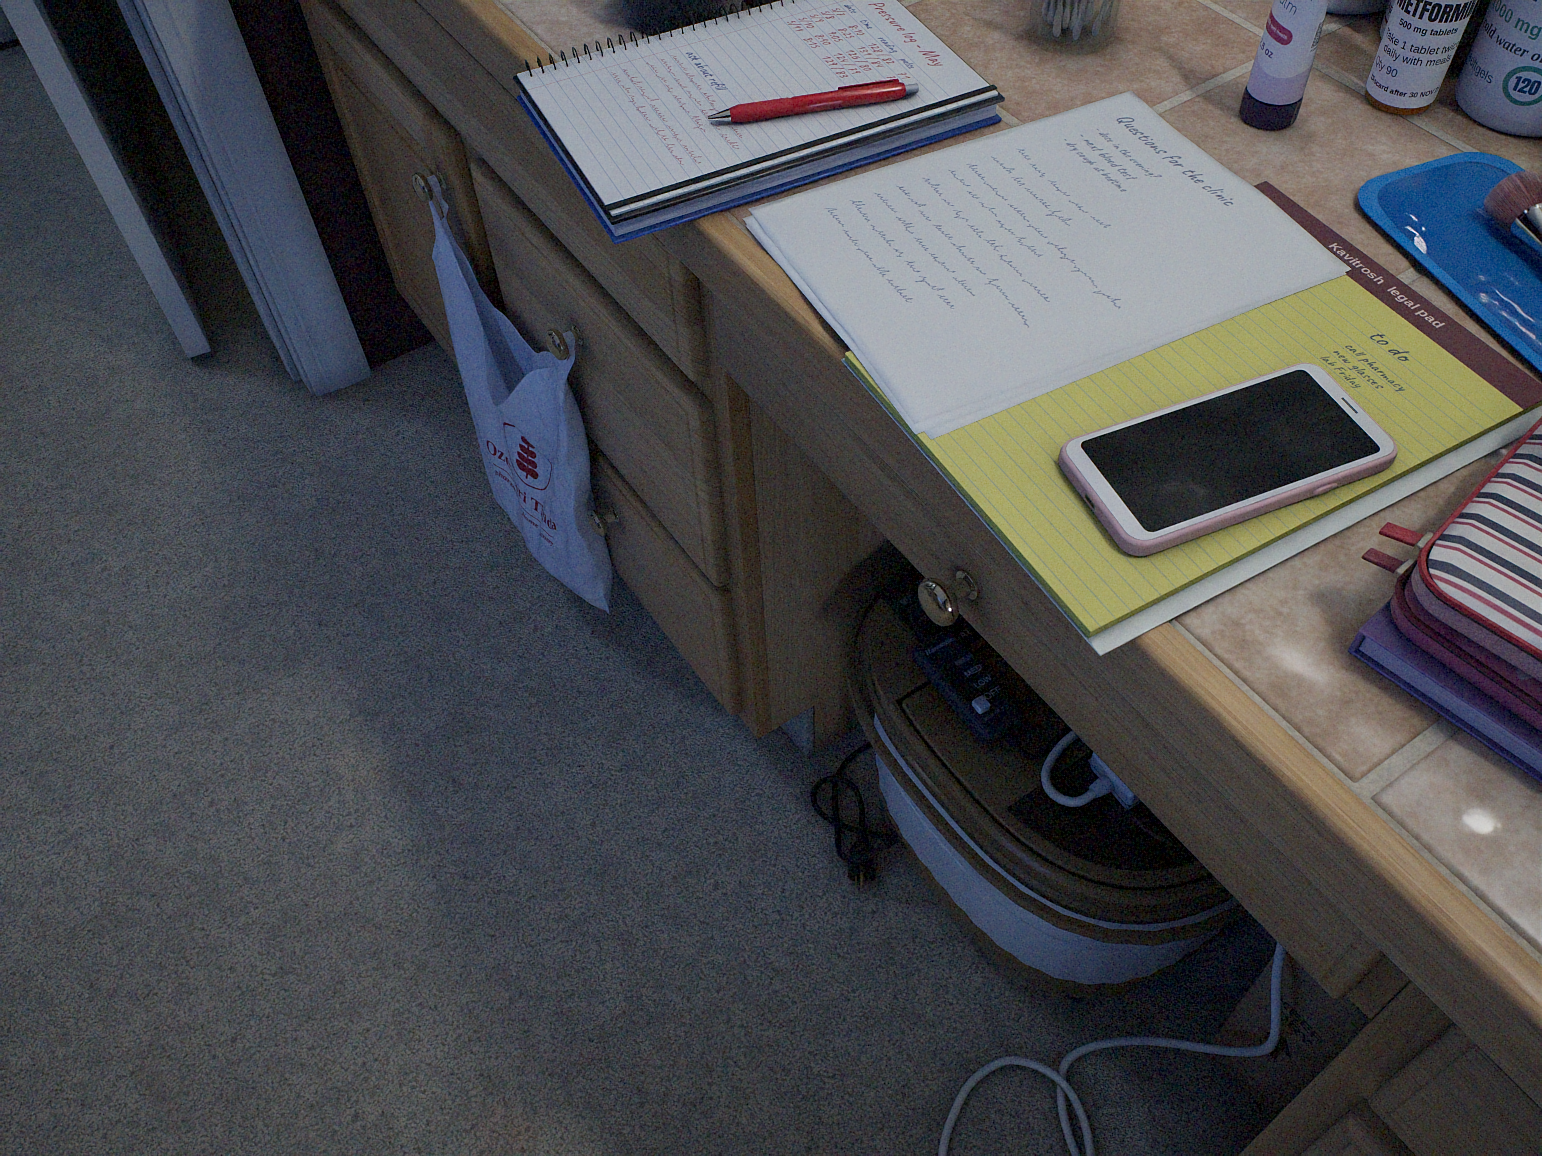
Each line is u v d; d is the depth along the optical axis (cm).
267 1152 124.4
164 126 231.7
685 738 151.0
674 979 133.5
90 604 165.9
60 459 181.9
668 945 135.7
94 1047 131.1
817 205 79.4
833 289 73.9
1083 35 90.3
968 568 73.4
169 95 153.2
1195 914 106.3
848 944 135.2
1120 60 88.2
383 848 143.6
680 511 115.8
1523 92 79.1
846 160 81.2
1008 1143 122.8
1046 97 85.8
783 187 80.1
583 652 158.9
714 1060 128.4
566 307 115.6
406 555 169.2
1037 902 106.2
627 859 141.9
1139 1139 122.6
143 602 165.8
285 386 189.5
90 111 161.2
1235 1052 116.1
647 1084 127.2
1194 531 60.8
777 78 84.6
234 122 154.3
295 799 147.7
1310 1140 75.4
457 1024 131.4
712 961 134.5
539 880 140.7
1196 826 65.6
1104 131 83.1
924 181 80.5
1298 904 61.1
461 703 154.9
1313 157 80.9
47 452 182.8
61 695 157.5
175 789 149.0
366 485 177.0
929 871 129.5
